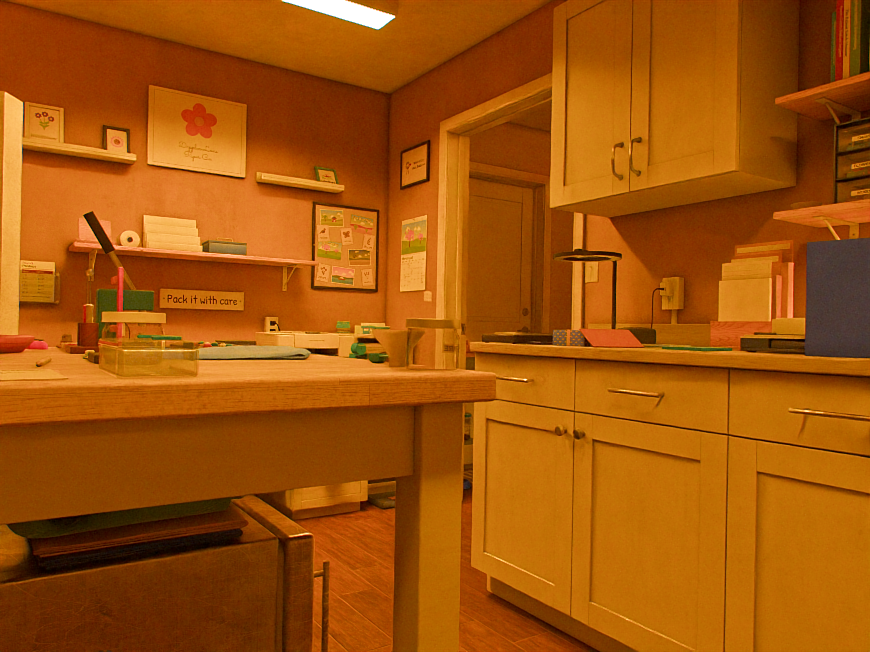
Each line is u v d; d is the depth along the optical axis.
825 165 2.000
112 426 0.630
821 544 1.408
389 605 2.304
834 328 1.426
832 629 1.387
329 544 2.941
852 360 1.334
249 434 0.703
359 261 4.112
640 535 1.800
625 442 1.838
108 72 3.346
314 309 3.963
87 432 0.619
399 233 4.098
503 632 2.114
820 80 2.017
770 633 1.497
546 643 2.045
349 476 0.767
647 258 2.539
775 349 1.649
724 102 1.930
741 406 1.555
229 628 1.013
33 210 3.174
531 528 2.161
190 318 3.574
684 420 1.682
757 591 1.524
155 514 0.975
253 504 1.261
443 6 3.075
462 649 1.996
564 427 2.029
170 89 3.489
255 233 3.764
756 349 1.690
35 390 0.557
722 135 1.933
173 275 3.524
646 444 1.779
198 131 3.570
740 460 1.555
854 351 1.399
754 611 1.524
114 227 3.367
